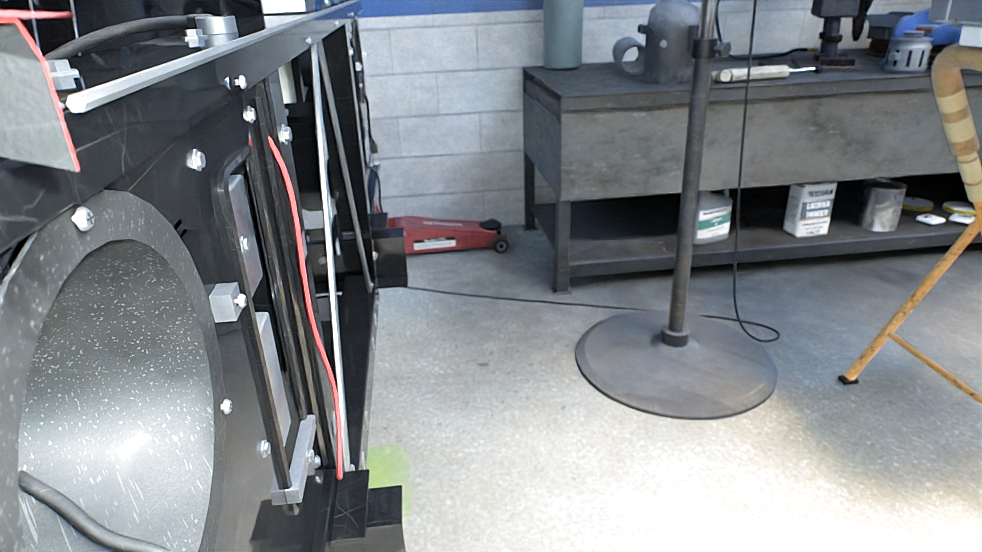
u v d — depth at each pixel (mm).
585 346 2211
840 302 2485
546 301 2575
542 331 2371
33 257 210
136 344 345
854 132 2459
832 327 2317
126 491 336
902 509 1535
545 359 2197
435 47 2978
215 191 410
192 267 351
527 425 1878
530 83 2898
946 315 2363
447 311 2544
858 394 1951
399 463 1751
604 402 1964
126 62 328
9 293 197
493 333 2372
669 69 2351
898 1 3136
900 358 2119
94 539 298
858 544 1448
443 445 1811
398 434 1863
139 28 580
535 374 2117
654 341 2152
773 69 2375
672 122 2360
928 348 2167
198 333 357
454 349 2280
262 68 517
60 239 226
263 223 520
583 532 1509
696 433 1816
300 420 603
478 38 2984
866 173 2538
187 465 355
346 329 1255
